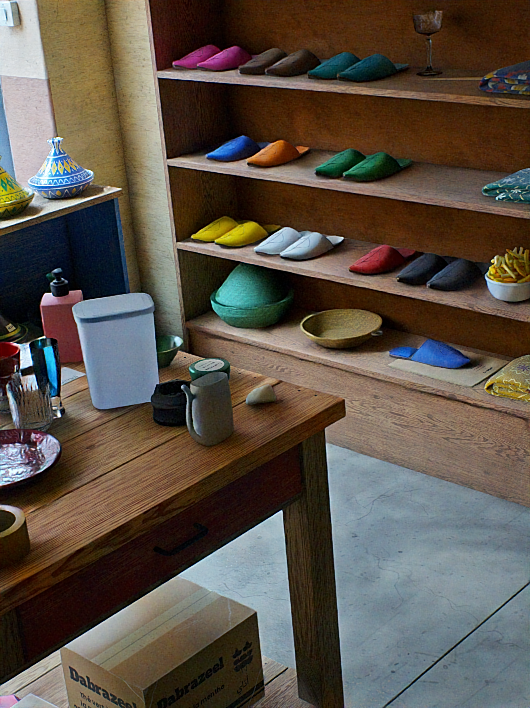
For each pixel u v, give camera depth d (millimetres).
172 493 1948
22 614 1805
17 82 4402
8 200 3913
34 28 4236
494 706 2699
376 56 3464
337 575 3228
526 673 2795
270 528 3477
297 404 2219
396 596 3117
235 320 4067
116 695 2274
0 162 4661
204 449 2082
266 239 3919
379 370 3686
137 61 4388
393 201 3805
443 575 3188
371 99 3731
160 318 4787
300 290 4207
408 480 3670
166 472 2016
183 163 3941
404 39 3578
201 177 4120
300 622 2381
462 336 3799
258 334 4037
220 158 3872
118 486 1985
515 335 3662
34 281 4323
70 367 2468
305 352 3862
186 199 4089
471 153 3553
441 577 3180
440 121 3588
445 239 3719
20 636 1822
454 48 3474
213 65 3766
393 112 3692
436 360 3655
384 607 3077
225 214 4240
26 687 2568
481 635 2939
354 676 2834
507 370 3484
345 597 3132
